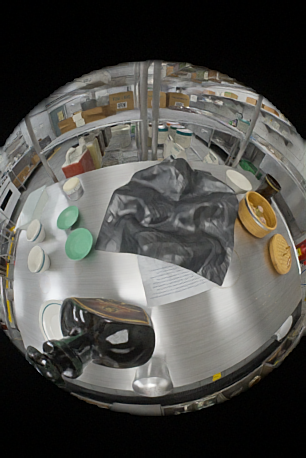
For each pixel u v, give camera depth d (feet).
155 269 0.824
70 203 1.074
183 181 1.048
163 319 0.680
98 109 0.949
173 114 1.284
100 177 1.243
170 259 0.677
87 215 1.004
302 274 2.534
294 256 0.861
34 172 6.668
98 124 0.948
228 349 0.530
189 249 0.714
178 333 0.633
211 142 6.891
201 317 0.680
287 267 0.711
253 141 3.072
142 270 0.818
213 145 7.839
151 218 0.929
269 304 0.659
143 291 0.760
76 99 4.677
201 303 0.725
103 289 0.750
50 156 7.878
